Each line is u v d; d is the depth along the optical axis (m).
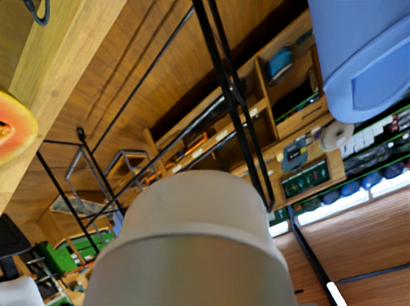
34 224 2.710
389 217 2.638
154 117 1.809
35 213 2.415
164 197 0.070
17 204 2.005
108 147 1.902
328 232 3.145
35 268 3.738
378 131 2.475
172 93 1.611
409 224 2.375
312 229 3.445
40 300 0.229
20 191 1.823
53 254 3.721
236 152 1.991
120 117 1.580
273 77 1.521
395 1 0.806
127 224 0.078
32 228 2.803
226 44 0.846
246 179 2.314
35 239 3.309
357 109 1.086
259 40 1.494
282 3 1.261
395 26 0.835
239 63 1.647
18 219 2.321
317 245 3.075
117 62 1.115
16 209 2.086
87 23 0.175
